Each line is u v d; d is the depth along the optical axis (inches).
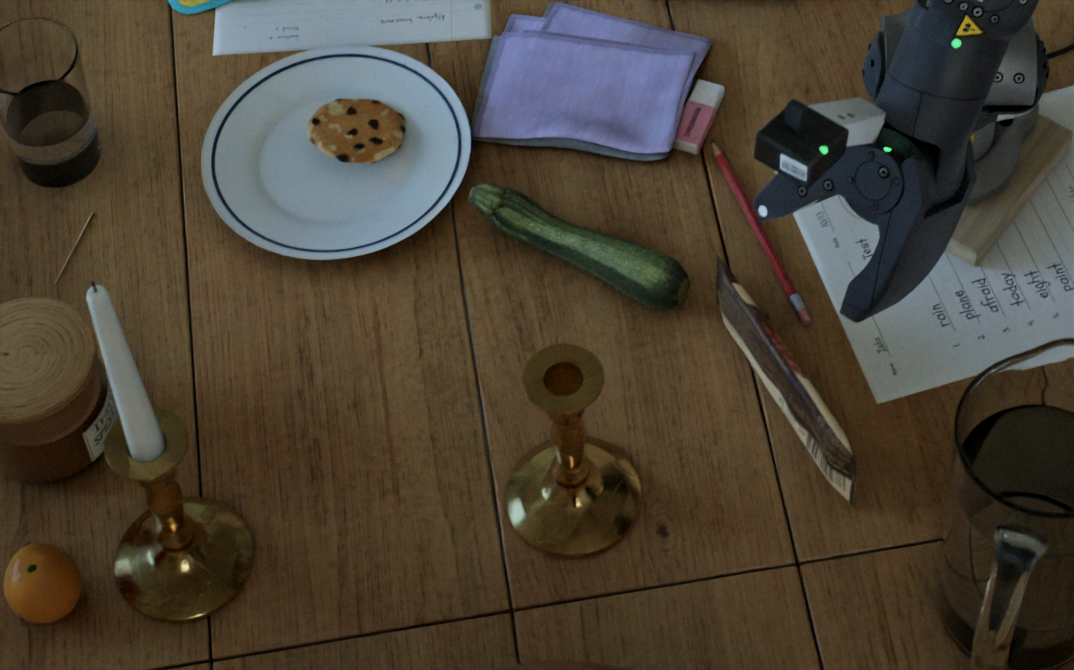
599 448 67.21
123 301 71.09
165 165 74.20
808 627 64.21
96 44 77.29
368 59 75.91
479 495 66.86
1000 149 72.17
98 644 64.26
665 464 67.37
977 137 70.97
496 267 71.62
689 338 69.95
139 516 66.42
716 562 65.45
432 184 72.95
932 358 69.37
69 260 72.05
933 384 68.83
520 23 77.31
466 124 74.12
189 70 76.55
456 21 77.62
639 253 70.09
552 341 69.97
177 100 75.89
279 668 63.74
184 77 76.37
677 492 66.81
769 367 67.37
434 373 69.36
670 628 64.26
